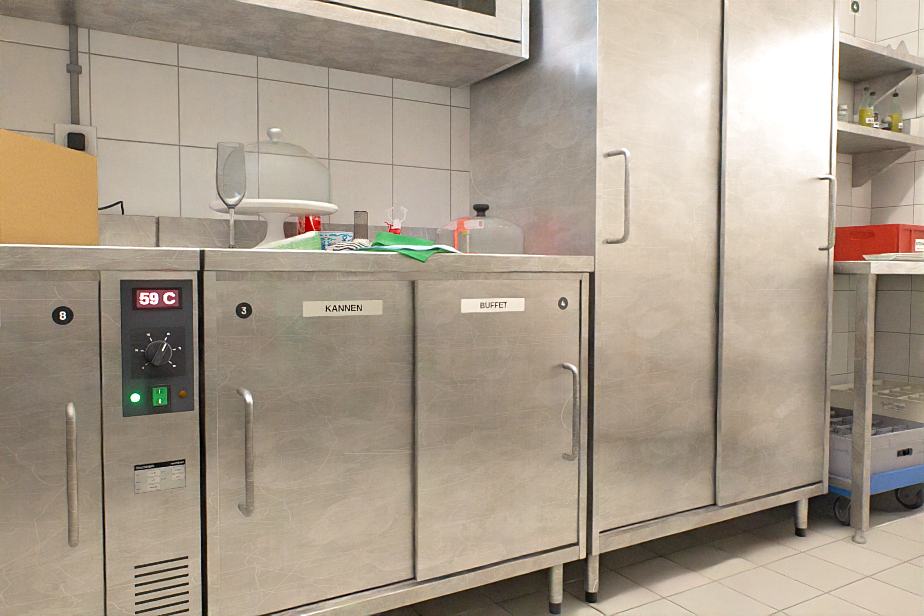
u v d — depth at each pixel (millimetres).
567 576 1953
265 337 1320
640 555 2101
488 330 1550
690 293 1913
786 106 2060
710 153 1934
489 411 1559
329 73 1959
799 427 2150
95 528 1163
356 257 1360
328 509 1398
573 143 1759
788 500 2131
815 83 2128
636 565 2028
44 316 1115
